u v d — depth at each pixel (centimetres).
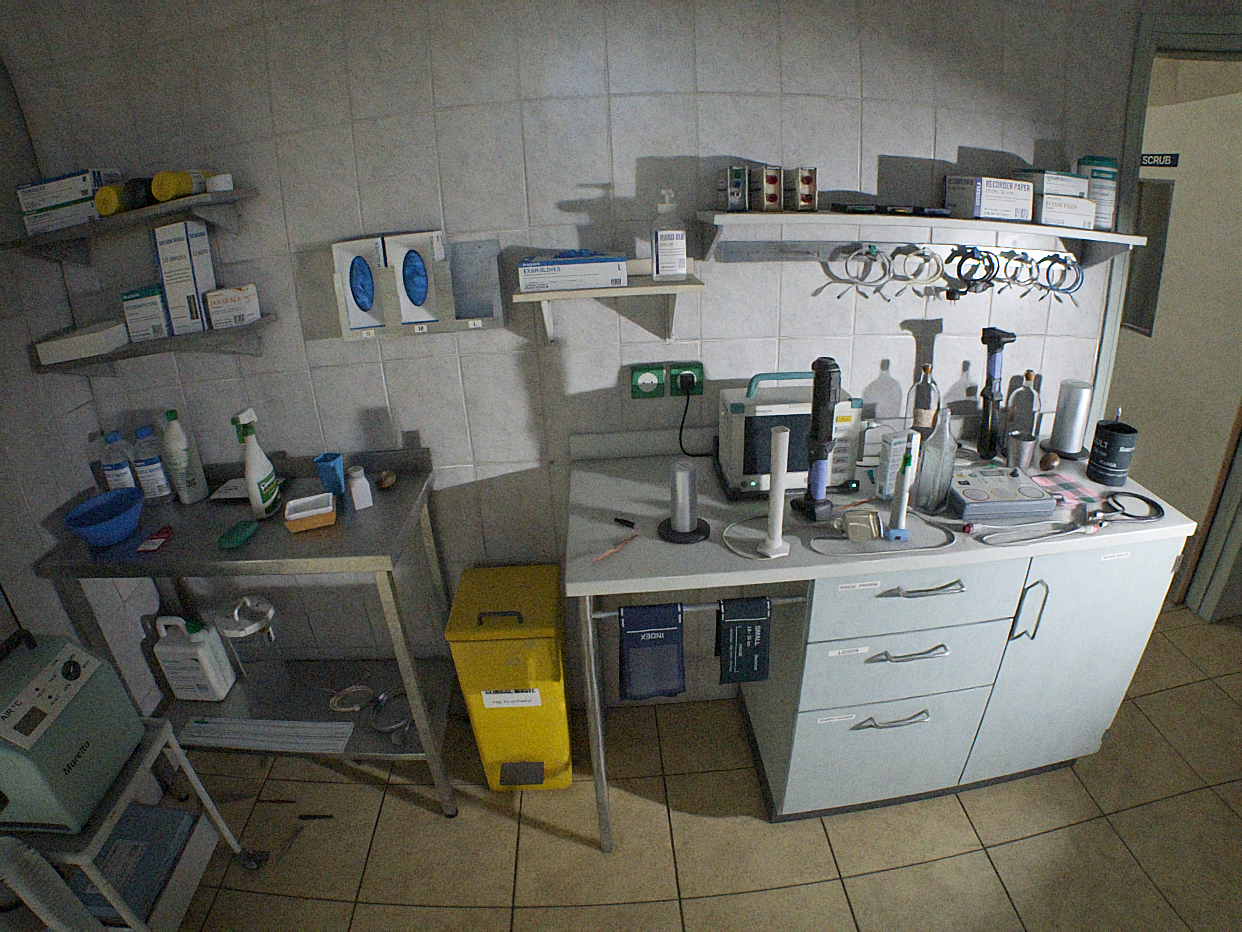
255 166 140.3
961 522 135.0
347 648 200.6
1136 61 133.7
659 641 132.8
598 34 133.4
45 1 118.2
